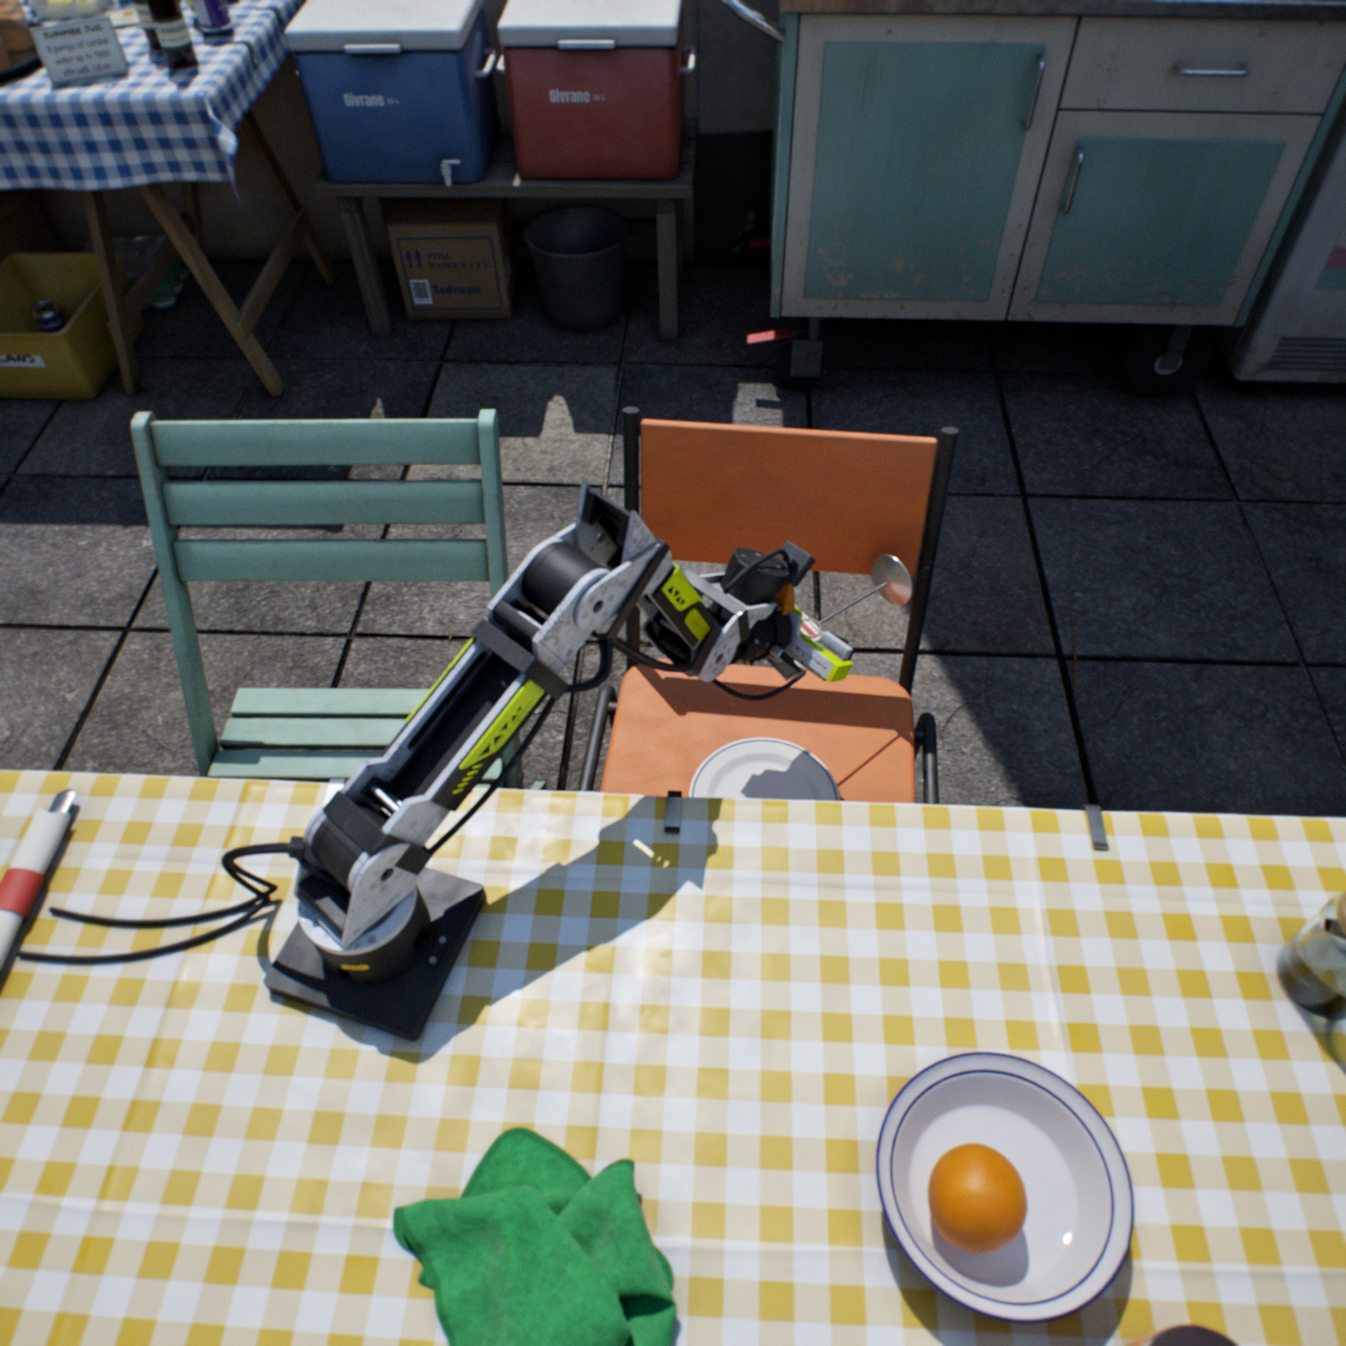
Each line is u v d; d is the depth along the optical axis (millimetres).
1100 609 2145
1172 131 2040
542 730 1980
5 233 2779
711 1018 872
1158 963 894
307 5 2302
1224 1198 777
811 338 2508
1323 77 1946
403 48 2232
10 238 2799
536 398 2621
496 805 1004
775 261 2301
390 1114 828
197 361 2753
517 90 2304
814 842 974
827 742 1394
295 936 908
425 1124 823
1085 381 2626
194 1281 755
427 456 1245
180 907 944
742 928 922
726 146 2762
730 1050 855
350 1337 732
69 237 3060
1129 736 1946
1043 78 1980
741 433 1275
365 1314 741
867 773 1362
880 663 2067
